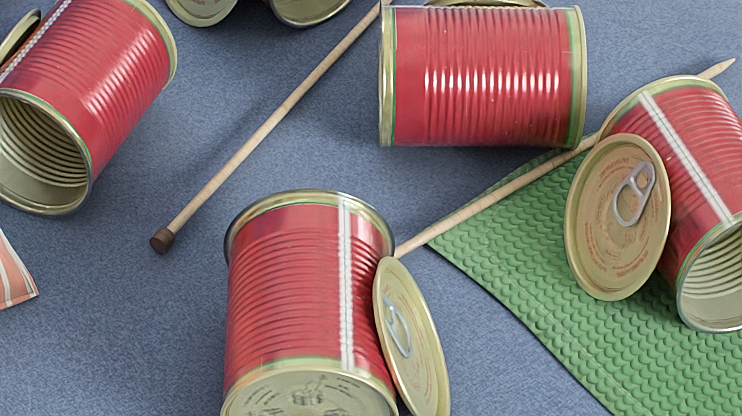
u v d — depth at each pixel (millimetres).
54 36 930
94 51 927
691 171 855
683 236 842
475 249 925
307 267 799
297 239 813
